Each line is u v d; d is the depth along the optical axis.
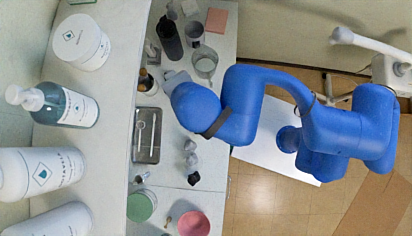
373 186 1.658
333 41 0.687
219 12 0.980
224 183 0.915
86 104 0.353
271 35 1.308
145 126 0.942
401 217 1.614
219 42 0.980
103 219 0.384
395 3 0.760
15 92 0.215
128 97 0.408
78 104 0.326
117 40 0.421
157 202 0.897
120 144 0.399
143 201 0.803
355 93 0.394
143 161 0.925
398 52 0.669
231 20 0.992
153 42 0.984
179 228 0.845
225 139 0.388
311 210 1.656
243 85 0.369
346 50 1.335
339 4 0.885
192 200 0.908
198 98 0.357
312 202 1.663
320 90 1.762
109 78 0.413
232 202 1.675
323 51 1.416
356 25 1.021
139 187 0.916
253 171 1.699
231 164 1.707
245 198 1.677
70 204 0.356
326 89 1.694
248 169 1.702
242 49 1.572
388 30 0.984
